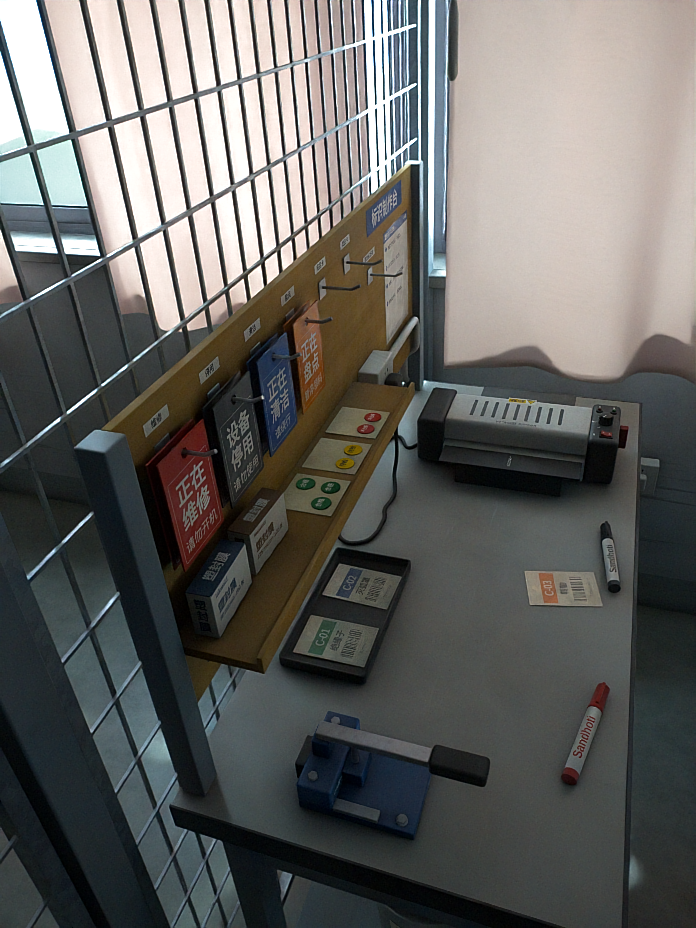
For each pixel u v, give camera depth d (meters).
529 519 1.192
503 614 1.023
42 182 0.555
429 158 1.553
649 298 1.494
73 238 2.108
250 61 1.421
